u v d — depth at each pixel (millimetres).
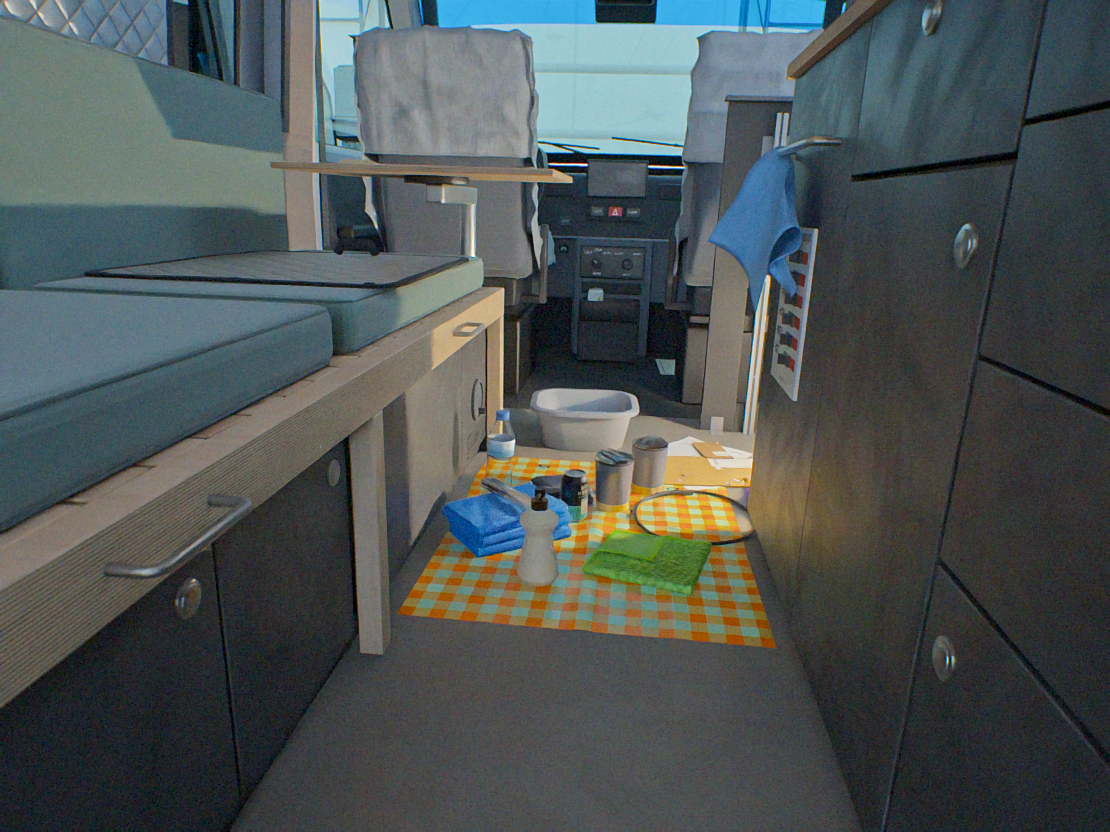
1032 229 490
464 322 1468
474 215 1879
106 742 551
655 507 1653
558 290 3331
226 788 730
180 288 1032
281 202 1827
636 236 3189
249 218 1682
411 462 1297
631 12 2942
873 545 760
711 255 2341
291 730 919
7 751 460
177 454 615
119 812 570
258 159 1701
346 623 1029
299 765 872
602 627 1176
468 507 1453
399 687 1017
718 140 2160
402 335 1181
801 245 1152
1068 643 425
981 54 581
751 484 1508
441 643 1121
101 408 532
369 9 9834
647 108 9711
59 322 740
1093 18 437
